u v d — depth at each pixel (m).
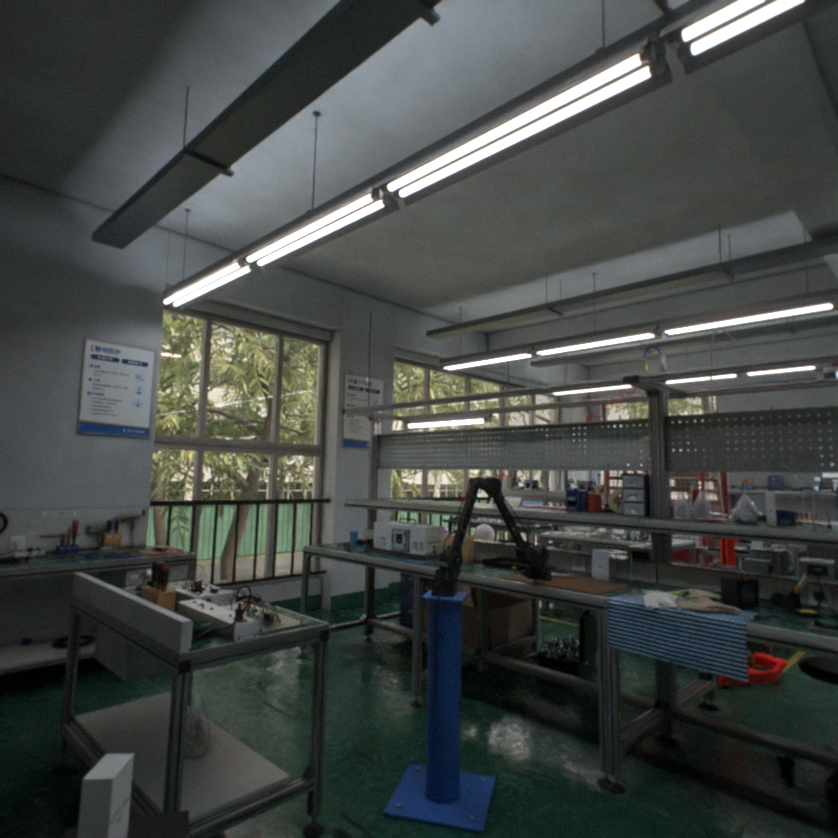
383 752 2.722
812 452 2.590
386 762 2.628
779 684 3.802
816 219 3.661
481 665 3.732
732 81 2.431
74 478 4.011
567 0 2.335
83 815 1.157
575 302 5.124
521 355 5.796
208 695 3.377
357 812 2.235
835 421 2.542
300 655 4.110
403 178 2.449
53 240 4.010
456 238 4.632
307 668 3.880
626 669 4.016
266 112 2.543
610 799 2.370
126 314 4.327
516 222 4.324
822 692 3.679
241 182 3.829
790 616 2.283
